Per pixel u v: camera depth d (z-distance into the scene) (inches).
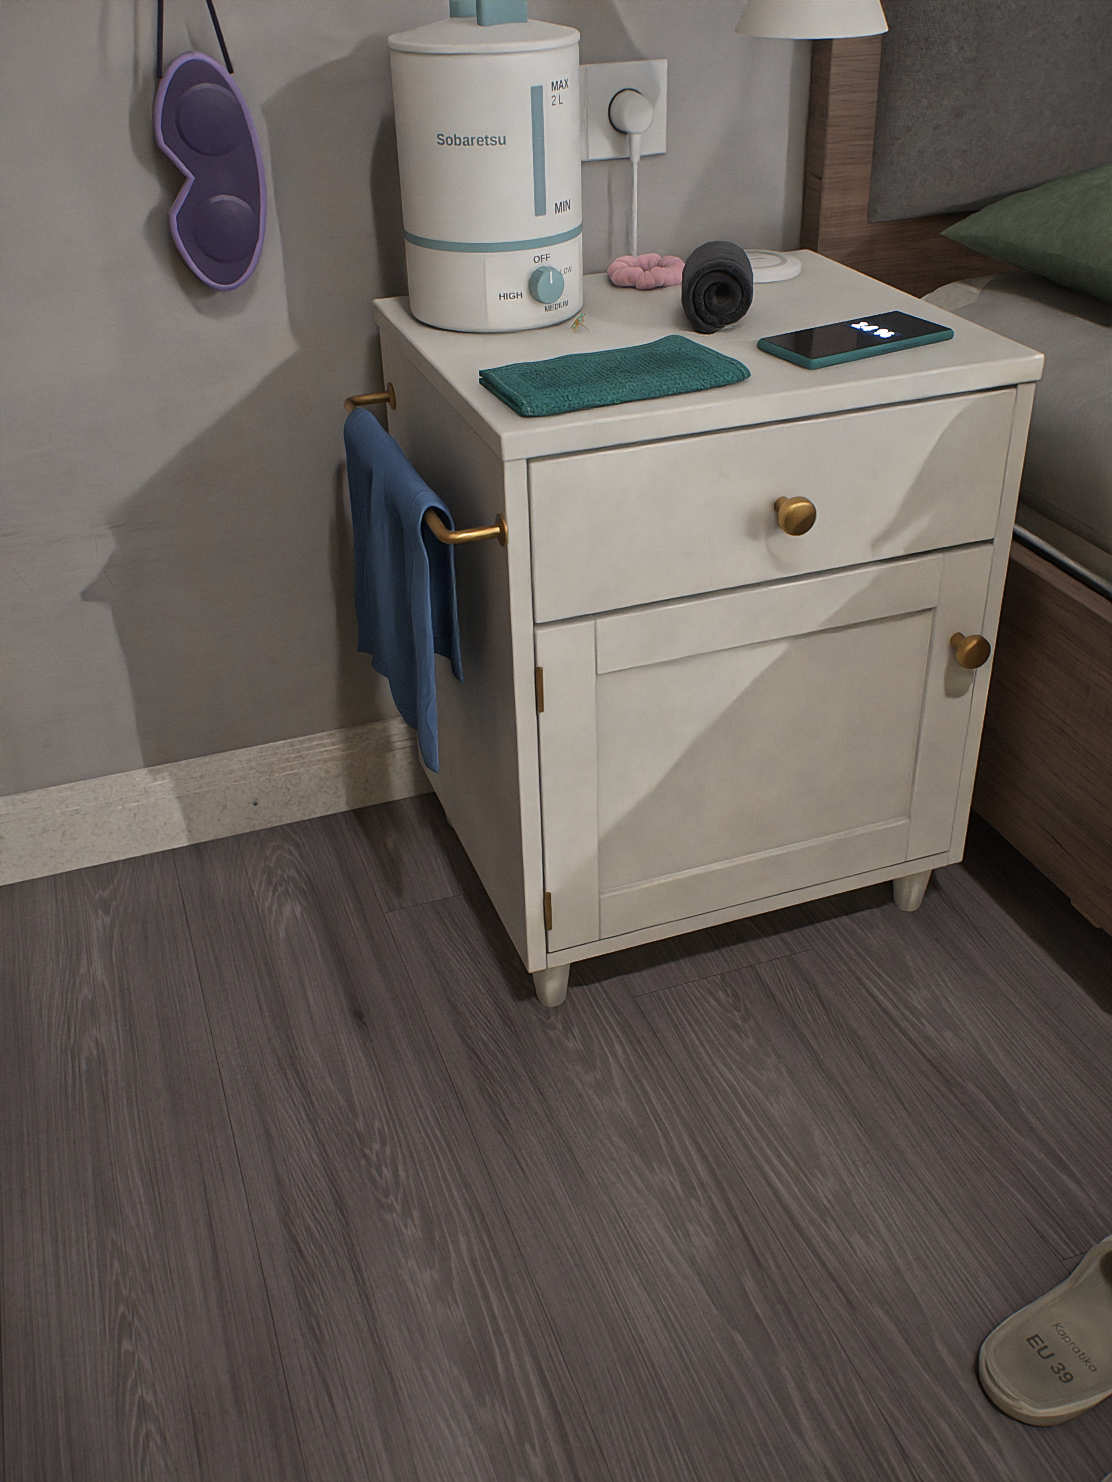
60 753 58.89
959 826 54.51
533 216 46.36
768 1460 37.97
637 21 52.45
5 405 51.45
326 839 62.56
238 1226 44.89
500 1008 53.10
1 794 58.88
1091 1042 50.88
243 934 57.14
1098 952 54.99
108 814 60.38
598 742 46.81
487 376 42.90
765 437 42.95
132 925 57.79
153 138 48.84
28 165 47.95
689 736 48.01
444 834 62.67
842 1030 51.69
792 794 50.95
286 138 50.29
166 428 53.83
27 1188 46.39
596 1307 42.08
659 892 50.69
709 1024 52.12
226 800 62.03
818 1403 39.32
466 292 47.38
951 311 54.75
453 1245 44.08
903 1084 49.37
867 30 44.16
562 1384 39.99
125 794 60.37
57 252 49.56
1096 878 49.79
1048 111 56.61
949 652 49.82
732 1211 44.93
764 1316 41.69
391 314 50.66
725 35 53.80
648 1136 47.64
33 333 50.58
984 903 57.70
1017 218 52.07
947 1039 51.18
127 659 57.86
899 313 47.87
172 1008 53.53
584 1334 41.32
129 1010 53.50
